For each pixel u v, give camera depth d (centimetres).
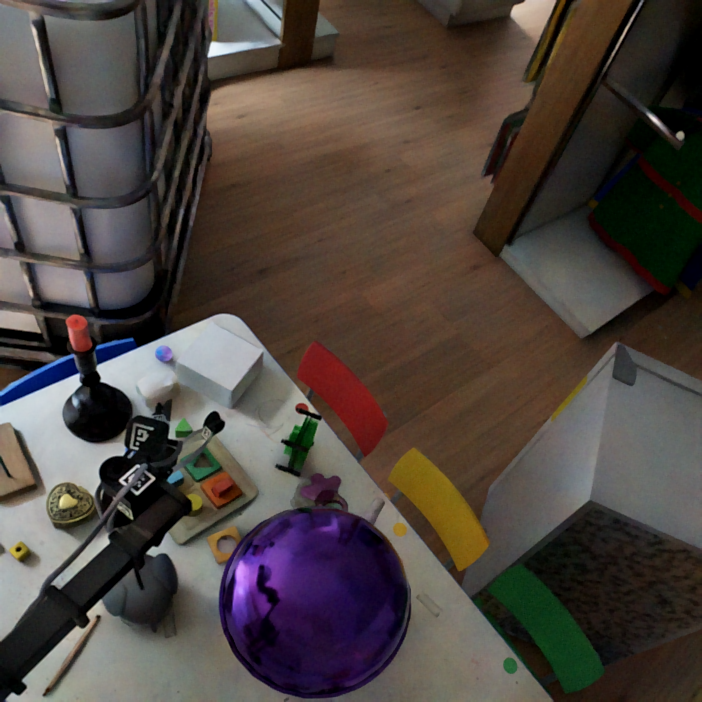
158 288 188.0
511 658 134.9
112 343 145.8
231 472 136.7
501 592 154.5
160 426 92.7
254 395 148.9
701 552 132.8
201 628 120.5
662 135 214.3
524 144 250.4
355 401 163.0
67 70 123.0
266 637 106.4
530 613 151.7
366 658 110.4
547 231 297.4
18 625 70.3
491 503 210.6
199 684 115.7
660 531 131.3
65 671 110.8
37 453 128.0
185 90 195.2
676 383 155.7
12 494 121.4
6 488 121.0
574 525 139.2
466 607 137.7
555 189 276.1
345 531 118.6
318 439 147.9
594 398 154.0
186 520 128.0
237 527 132.1
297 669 106.3
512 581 150.9
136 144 146.1
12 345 189.6
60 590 72.8
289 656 106.1
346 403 165.5
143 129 146.4
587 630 179.8
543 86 233.3
